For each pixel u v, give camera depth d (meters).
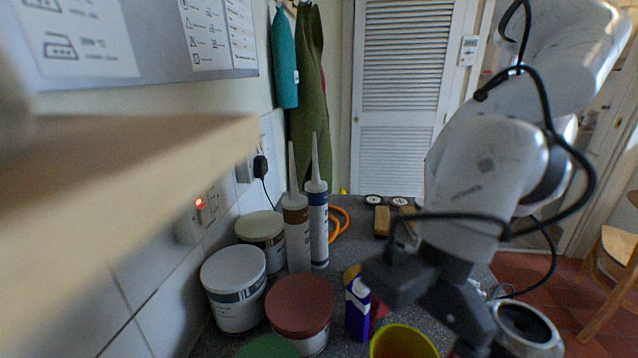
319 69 0.964
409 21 1.342
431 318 0.460
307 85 0.909
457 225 0.222
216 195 0.428
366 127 1.611
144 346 0.327
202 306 0.455
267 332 0.442
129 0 0.288
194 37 0.406
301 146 0.980
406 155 1.650
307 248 0.483
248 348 0.230
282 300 0.405
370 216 0.784
